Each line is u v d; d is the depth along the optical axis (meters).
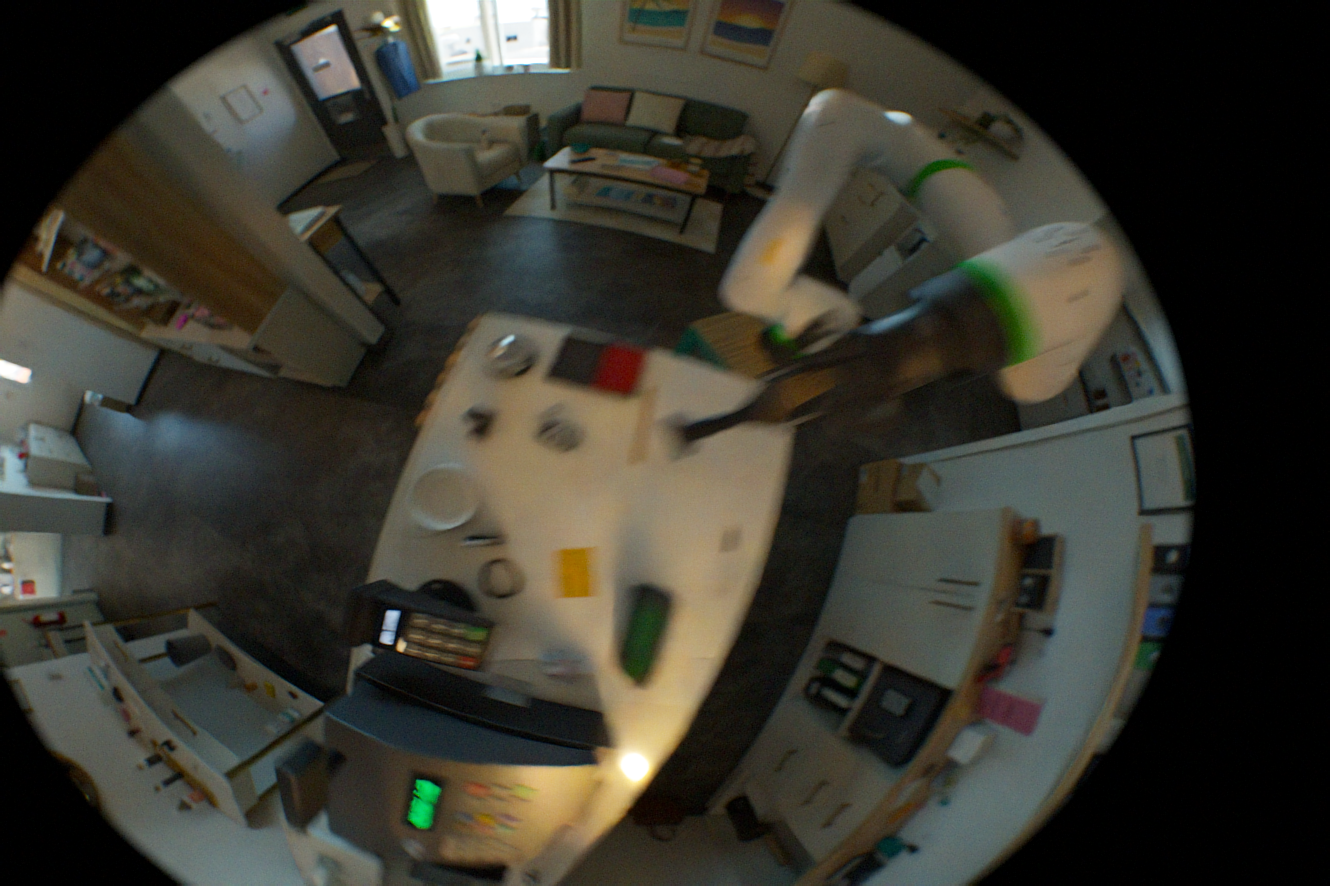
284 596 1.263
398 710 0.296
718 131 1.281
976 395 1.552
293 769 0.133
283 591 1.267
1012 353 0.094
